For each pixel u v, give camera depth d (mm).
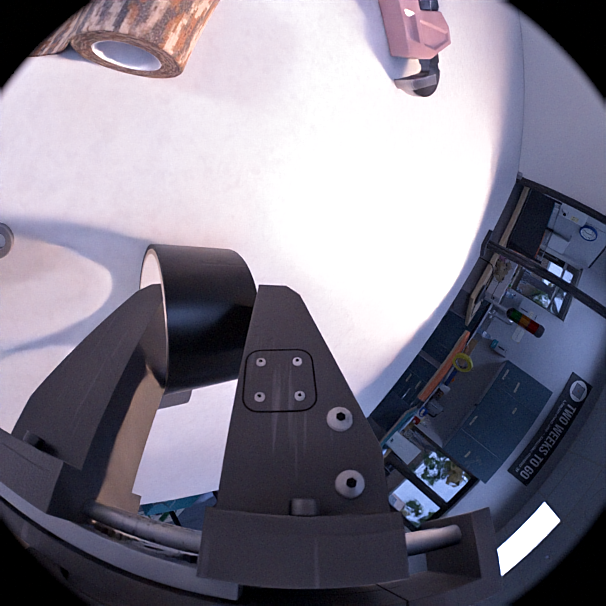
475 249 557
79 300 99
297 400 58
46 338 92
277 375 63
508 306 2736
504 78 253
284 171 138
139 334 71
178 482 239
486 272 1013
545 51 214
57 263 84
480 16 144
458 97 202
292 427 52
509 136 385
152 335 77
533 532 1241
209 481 285
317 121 131
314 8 84
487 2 133
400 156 195
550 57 217
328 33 98
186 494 267
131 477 56
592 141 289
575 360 2008
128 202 95
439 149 229
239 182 125
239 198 131
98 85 59
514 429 2027
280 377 62
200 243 130
